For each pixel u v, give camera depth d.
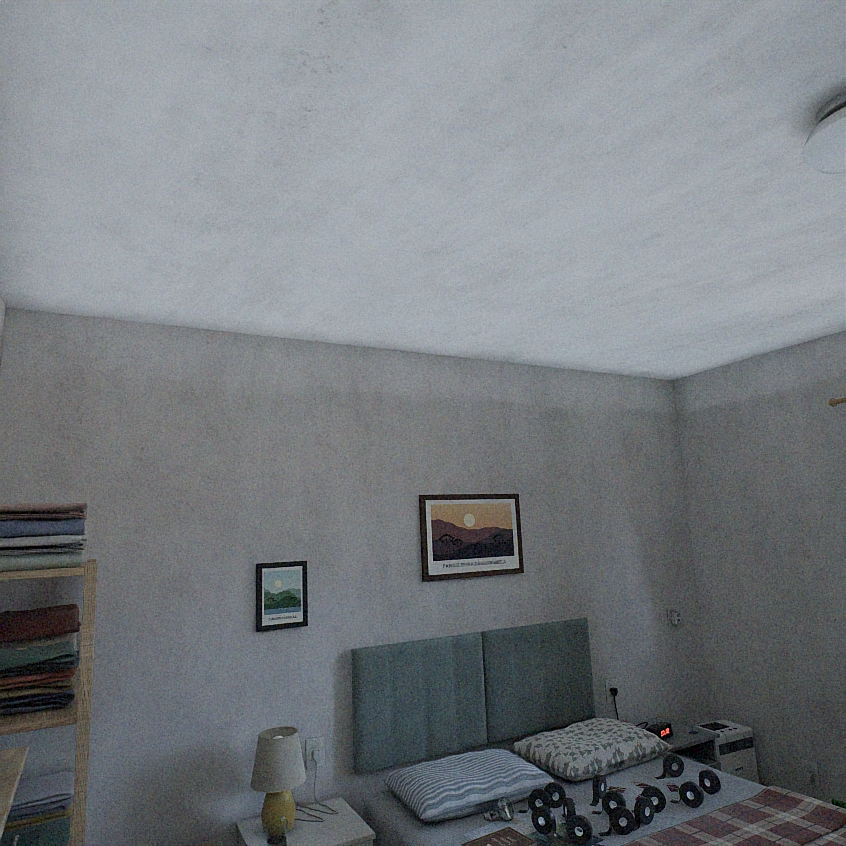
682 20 1.166
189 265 2.100
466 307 2.609
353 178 1.633
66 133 1.406
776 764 3.397
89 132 1.406
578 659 3.285
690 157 1.606
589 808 2.356
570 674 3.253
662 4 1.128
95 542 2.396
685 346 3.335
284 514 2.757
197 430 2.645
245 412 2.753
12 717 1.583
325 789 2.638
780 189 1.783
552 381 3.624
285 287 2.319
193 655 2.489
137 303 2.408
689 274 2.366
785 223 1.990
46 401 2.400
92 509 2.411
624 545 3.668
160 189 1.644
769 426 3.513
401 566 2.977
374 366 3.094
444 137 1.480
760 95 1.383
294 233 1.912
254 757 2.530
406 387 3.159
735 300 2.669
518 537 3.299
